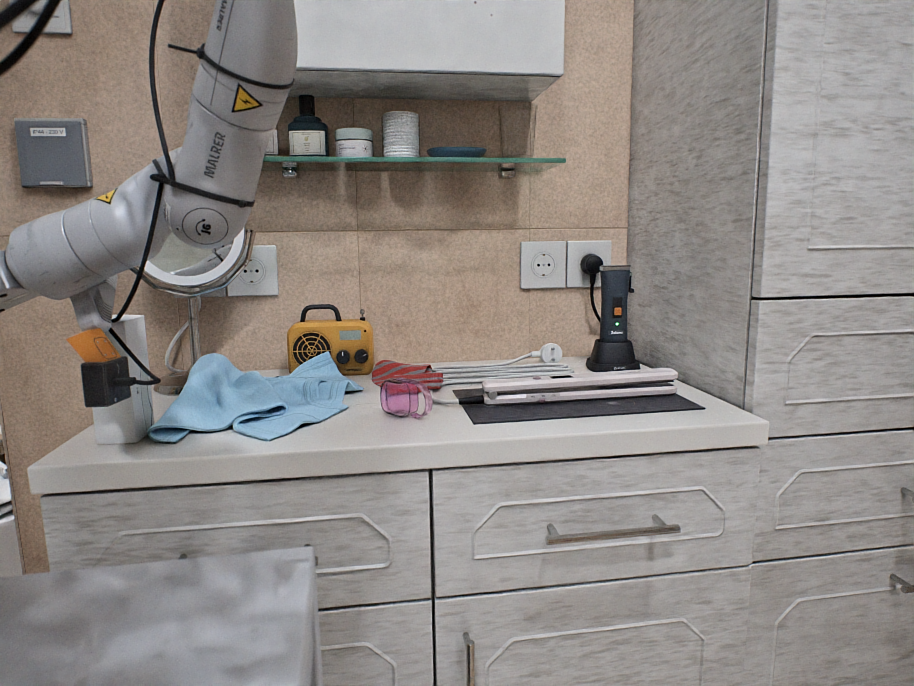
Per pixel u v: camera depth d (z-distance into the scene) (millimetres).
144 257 519
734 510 709
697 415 719
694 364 863
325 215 992
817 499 771
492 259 1046
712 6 783
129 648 280
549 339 1084
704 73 809
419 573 661
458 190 1018
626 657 718
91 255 520
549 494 669
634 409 739
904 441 778
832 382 747
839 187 707
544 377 785
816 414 751
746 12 714
